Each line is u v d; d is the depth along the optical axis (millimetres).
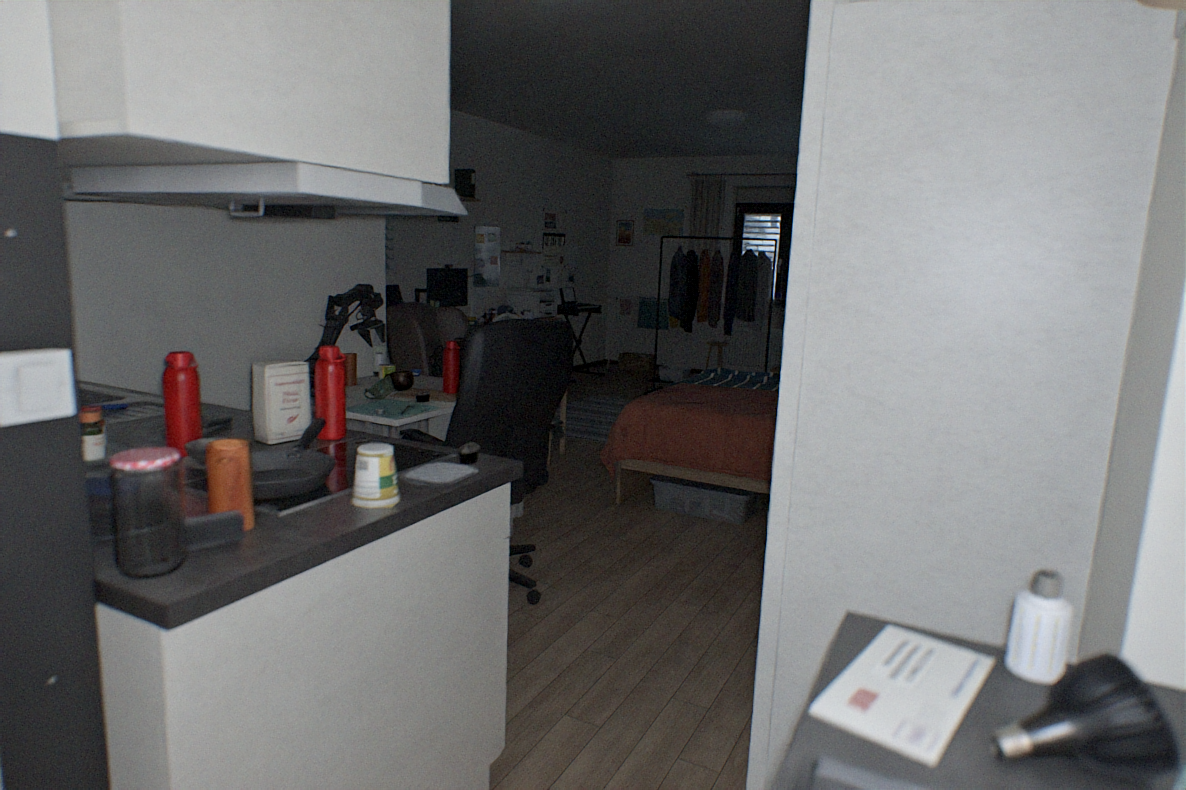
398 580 1463
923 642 826
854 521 1359
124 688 1093
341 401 1899
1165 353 776
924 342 1266
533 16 3938
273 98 1093
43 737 1039
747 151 8428
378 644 1433
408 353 4110
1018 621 776
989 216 1199
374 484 1426
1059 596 759
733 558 3594
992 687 748
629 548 3664
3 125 925
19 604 993
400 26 1301
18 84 934
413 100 1350
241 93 1047
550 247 8394
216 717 1127
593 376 8837
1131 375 931
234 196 1333
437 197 1440
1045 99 1144
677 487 4142
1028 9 1138
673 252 9316
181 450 1692
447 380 3406
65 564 1039
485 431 2788
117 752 1125
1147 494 776
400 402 3200
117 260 2704
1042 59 1139
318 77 1160
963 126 1198
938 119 1212
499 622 1814
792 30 3993
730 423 3915
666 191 9250
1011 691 742
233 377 3182
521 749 2148
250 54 1052
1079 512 1198
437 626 1593
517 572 3075
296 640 1249
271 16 1075
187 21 967
